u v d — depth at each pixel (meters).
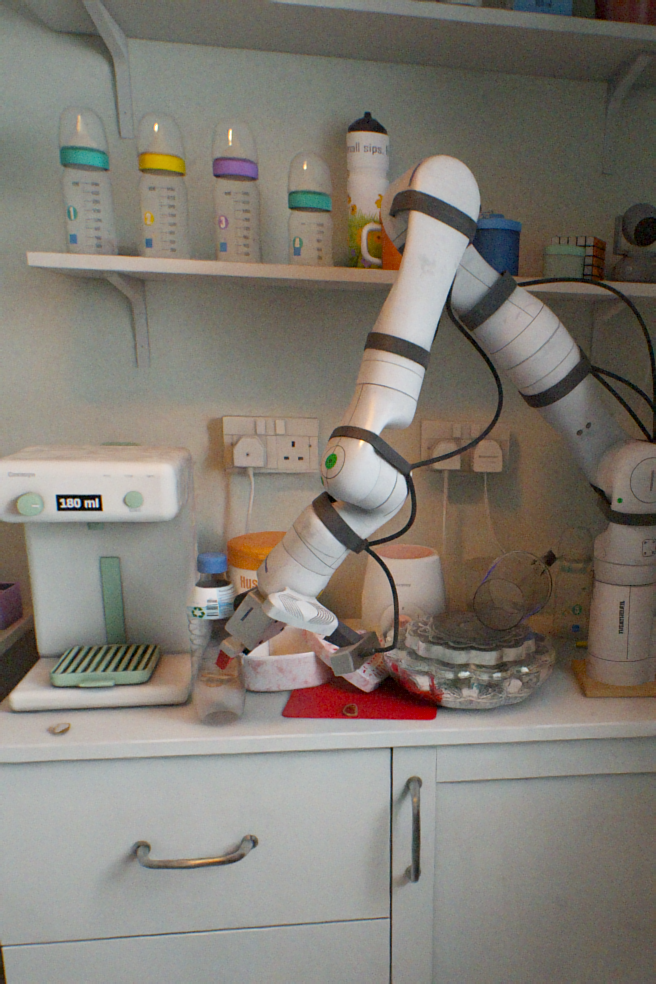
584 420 1.116
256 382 1.355
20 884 1.034
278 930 1.110
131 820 1.035
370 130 1.215
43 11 1.112
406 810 1.093
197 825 1.051
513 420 1.439
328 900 1.110
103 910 1.061
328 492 0.922
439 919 1.155
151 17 1.118
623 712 1.127
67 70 1.201
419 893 1.129
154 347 1.317
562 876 1.168
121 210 1.259
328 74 1.255
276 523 1.420
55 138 1.221
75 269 1.110
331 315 1.346
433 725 1.068
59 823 1.021
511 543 1.497
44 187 1.235
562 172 1.345
